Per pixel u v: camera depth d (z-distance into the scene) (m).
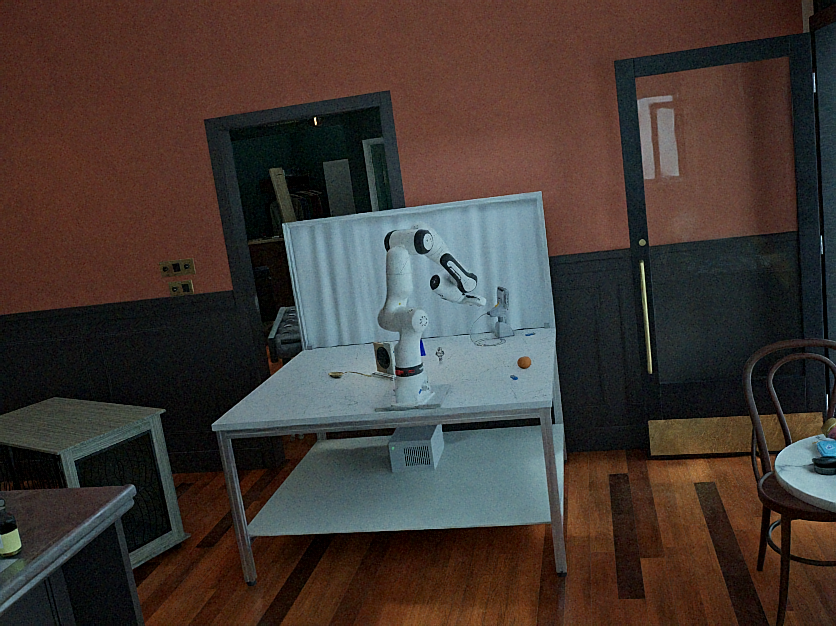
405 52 4.415
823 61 3.841
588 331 4.551
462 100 4.412
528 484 3.778
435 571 3.568
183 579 3.799
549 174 4.409
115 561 2.839
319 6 4.450
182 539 4.116
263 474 5.023
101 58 4.753
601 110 4.287
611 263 4.435
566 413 4.676
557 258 4.471
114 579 2.856
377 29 4.417
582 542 3.645
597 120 4.301
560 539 3.345
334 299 4.679
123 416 3.998
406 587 3.466
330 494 3.974
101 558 2.847
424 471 4.105
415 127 4.492
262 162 11.773
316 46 4.500
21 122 4.939
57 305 5.162
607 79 4.248
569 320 4.558
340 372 4.035
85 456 3.692
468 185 4.505
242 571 3.803
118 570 2.844
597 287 4.485
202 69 4.651
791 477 2.330
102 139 4.861
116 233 4.975
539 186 4.432
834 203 3.966
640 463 4.419
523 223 4.397
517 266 4.456
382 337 4.671
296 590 3.563
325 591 3.522
